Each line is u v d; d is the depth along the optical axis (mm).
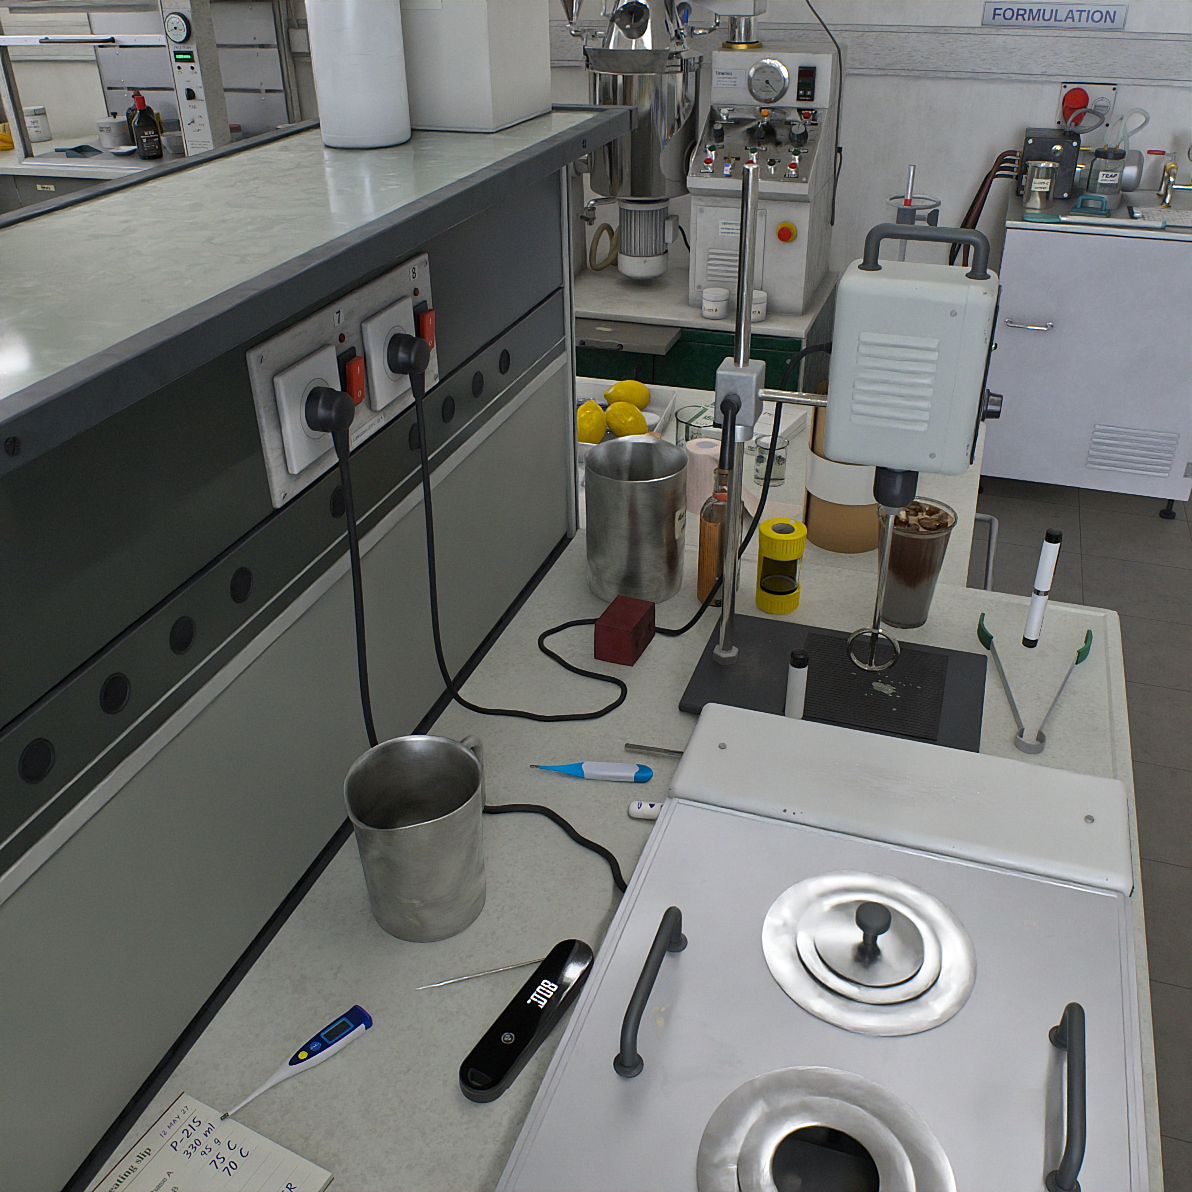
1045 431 3550
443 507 1238
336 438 931
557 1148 629
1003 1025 693
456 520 1276
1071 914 768
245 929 989
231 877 955
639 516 1425
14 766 696
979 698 1284
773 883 799
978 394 1067
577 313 3554
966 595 1509
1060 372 3445
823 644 1380
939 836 823
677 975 731
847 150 3961
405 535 1162
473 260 1202
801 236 3343
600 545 1469
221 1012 955
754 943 753
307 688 1025
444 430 1203
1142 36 3460
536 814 1160
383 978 984
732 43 3408
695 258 3483
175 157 4319
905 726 1240
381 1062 911
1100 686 1329
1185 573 3300
